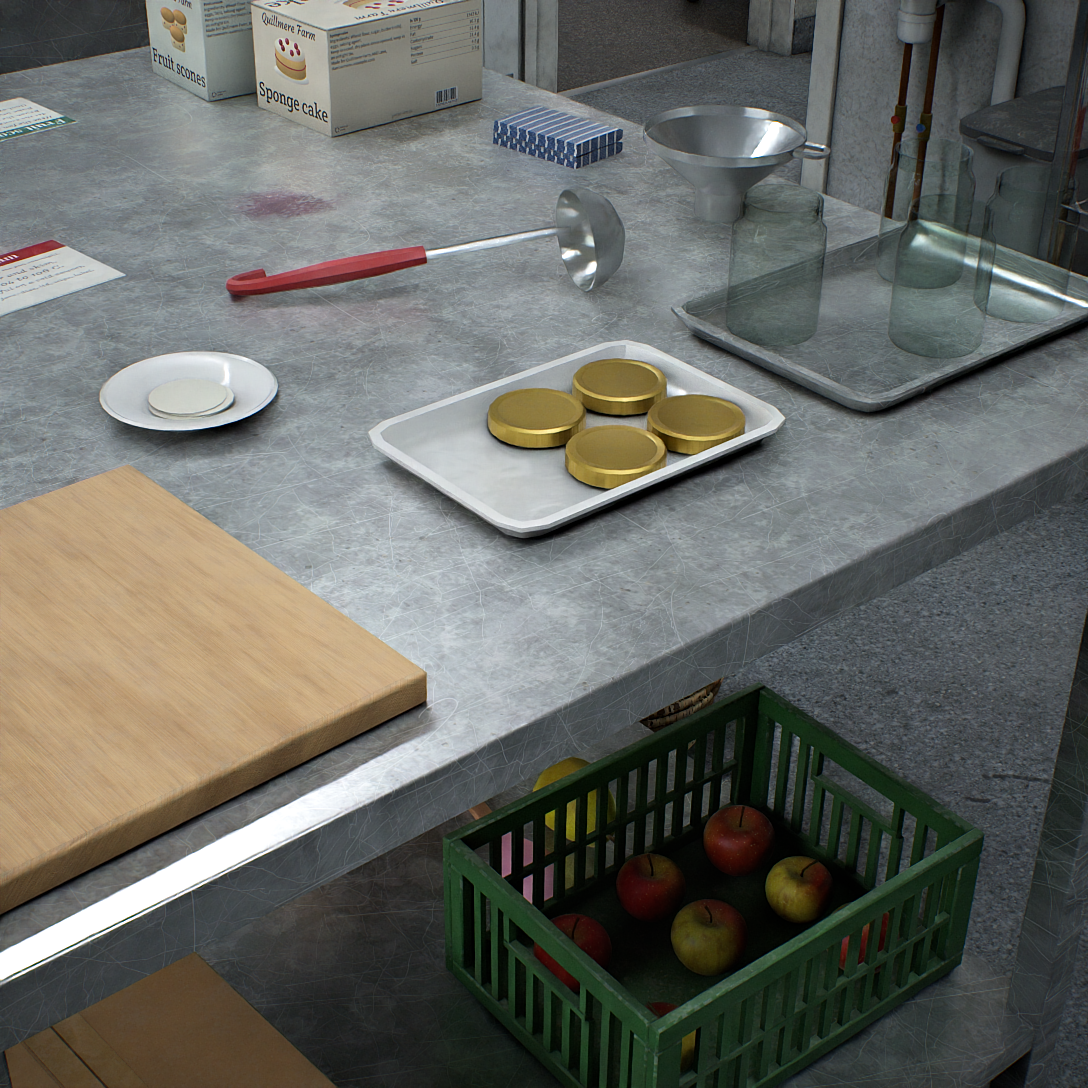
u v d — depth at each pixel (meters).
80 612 0.967
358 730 0.906
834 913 1.538
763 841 1.787
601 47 5.163
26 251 1.453
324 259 1.451
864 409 1.220
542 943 1.528
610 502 1.103
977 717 2.429
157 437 1.186
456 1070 1.603
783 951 1.498
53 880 0.806
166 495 1.076
